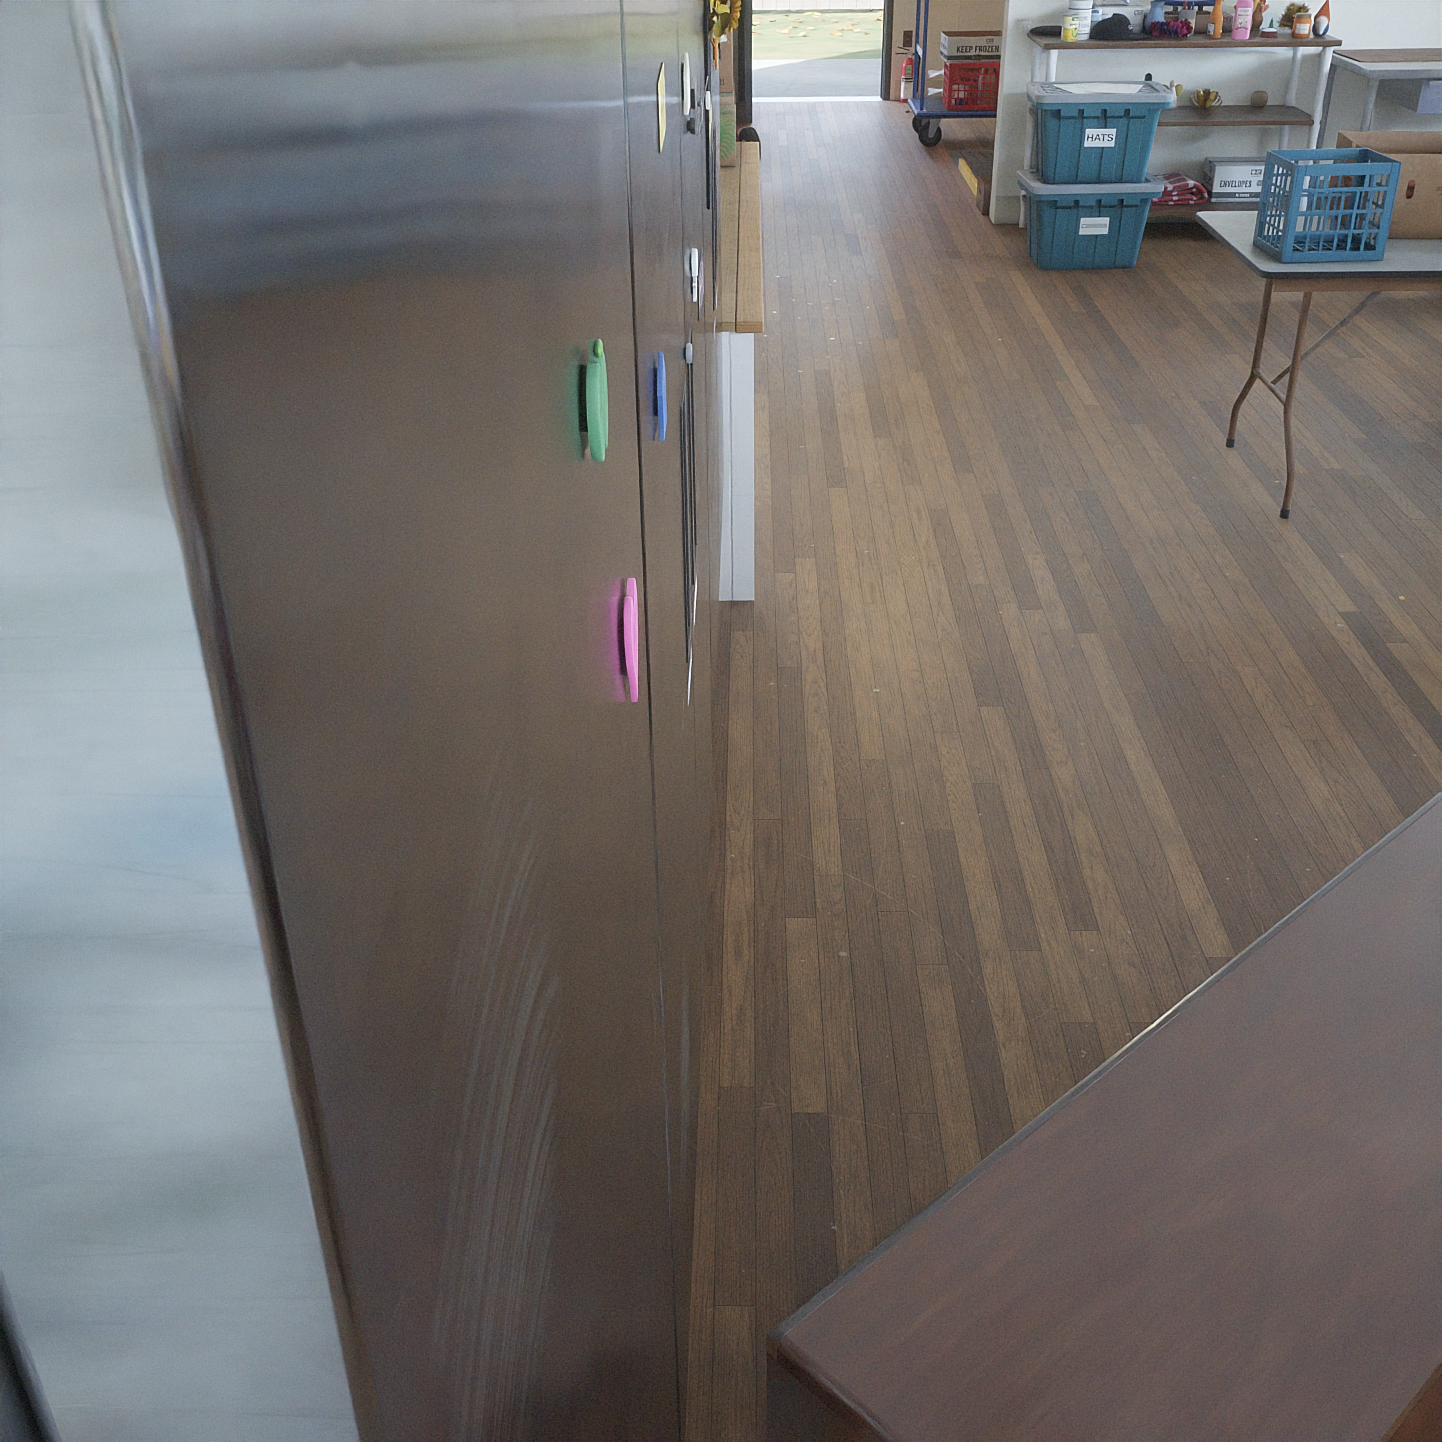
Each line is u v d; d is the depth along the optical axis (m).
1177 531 4.563
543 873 0.524
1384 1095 1.724
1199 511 4.692
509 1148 0.450
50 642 0.209
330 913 0.260
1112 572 4.321
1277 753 3.477
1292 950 1.946
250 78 0.220
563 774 0.580
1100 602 4.157
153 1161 0.257
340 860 0.266
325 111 0.258
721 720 3.634
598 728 0.712
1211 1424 1.374
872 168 9.373
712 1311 2.192
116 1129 0.253
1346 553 4.413
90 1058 0.246
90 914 0.231
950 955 2.873
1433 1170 1.628
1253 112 7.509
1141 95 6.773
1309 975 1.904
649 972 1.056
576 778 0.623
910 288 6.963
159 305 0.188
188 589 0.205
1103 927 2.940
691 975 1.768
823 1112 2.527
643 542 1.025
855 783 3.390
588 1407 0.661
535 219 0.509
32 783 0.220
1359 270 4.226
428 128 0.341
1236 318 6.487
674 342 1.421
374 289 0.292
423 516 0.334
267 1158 0.256
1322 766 3.428
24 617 0.207
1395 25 7.562
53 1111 0.251
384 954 0.298
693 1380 2.095
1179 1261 1.530
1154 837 3.197
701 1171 2.420
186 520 0.200
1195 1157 1.648
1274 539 4.504
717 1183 2.398
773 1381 1.488
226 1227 0.264
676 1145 1.416
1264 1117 1.697
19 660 0.210
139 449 0.195
